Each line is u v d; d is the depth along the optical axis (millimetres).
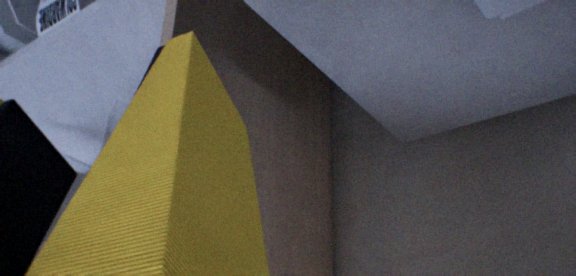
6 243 66
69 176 79
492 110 569
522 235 614
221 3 684
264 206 647
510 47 477
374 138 788
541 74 511
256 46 726
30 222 70
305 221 712
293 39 473
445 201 685
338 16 446
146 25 762
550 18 443
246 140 70
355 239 742
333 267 740
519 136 661
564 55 485
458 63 499
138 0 717
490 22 449
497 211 641
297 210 704
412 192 718
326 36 469
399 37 468
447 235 666
